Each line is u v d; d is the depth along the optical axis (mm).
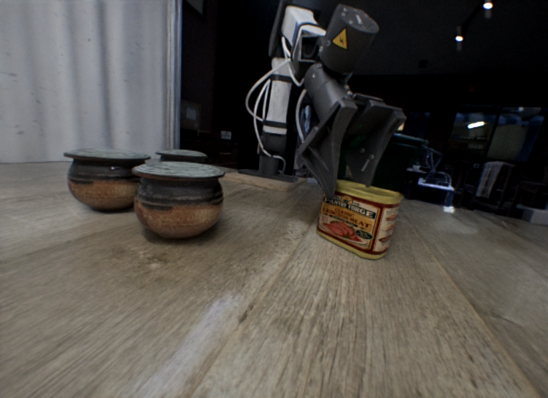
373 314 174
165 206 222
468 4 2520
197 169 243
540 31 2848
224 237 278
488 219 543
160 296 167
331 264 243
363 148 318
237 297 176
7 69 514
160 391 107
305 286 199
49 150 619
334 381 121
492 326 177
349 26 250
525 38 3034
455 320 179
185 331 140
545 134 4239
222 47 1923
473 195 3099
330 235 300
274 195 532
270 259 239
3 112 522
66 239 231
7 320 134
